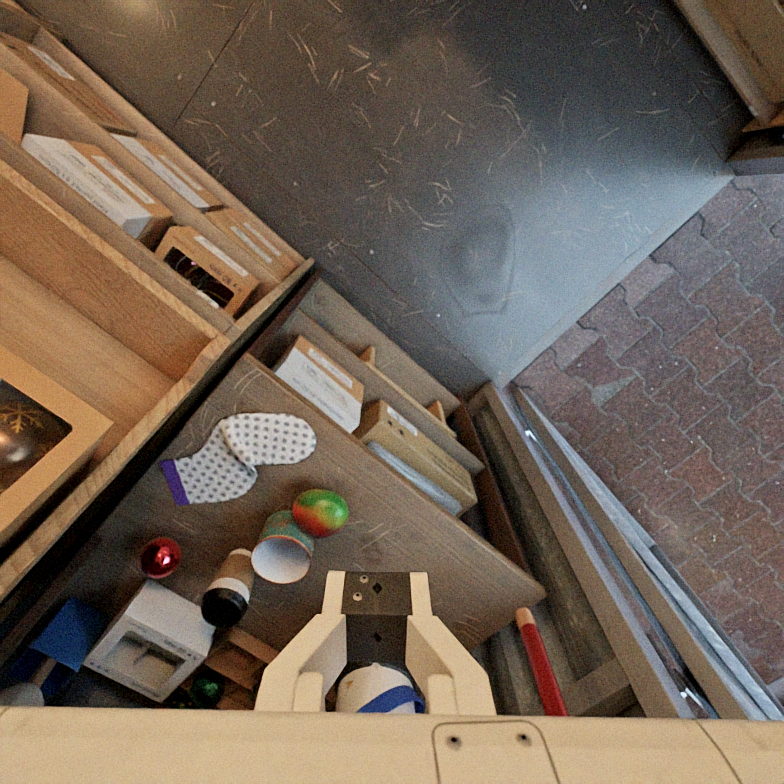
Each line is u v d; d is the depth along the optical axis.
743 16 1.042
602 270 1.436
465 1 1.185
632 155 1.315
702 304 1.479
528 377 1.578
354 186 1.351
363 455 0.685
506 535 0.936
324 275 1.450
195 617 0.782
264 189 1.357
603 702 0.648
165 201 0.956
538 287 1.457
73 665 0.721
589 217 1.378
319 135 1.302
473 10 1.192
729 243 1.409
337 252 1.423
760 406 1.613
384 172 1.337
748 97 1.178
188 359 0.629
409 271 1.442
